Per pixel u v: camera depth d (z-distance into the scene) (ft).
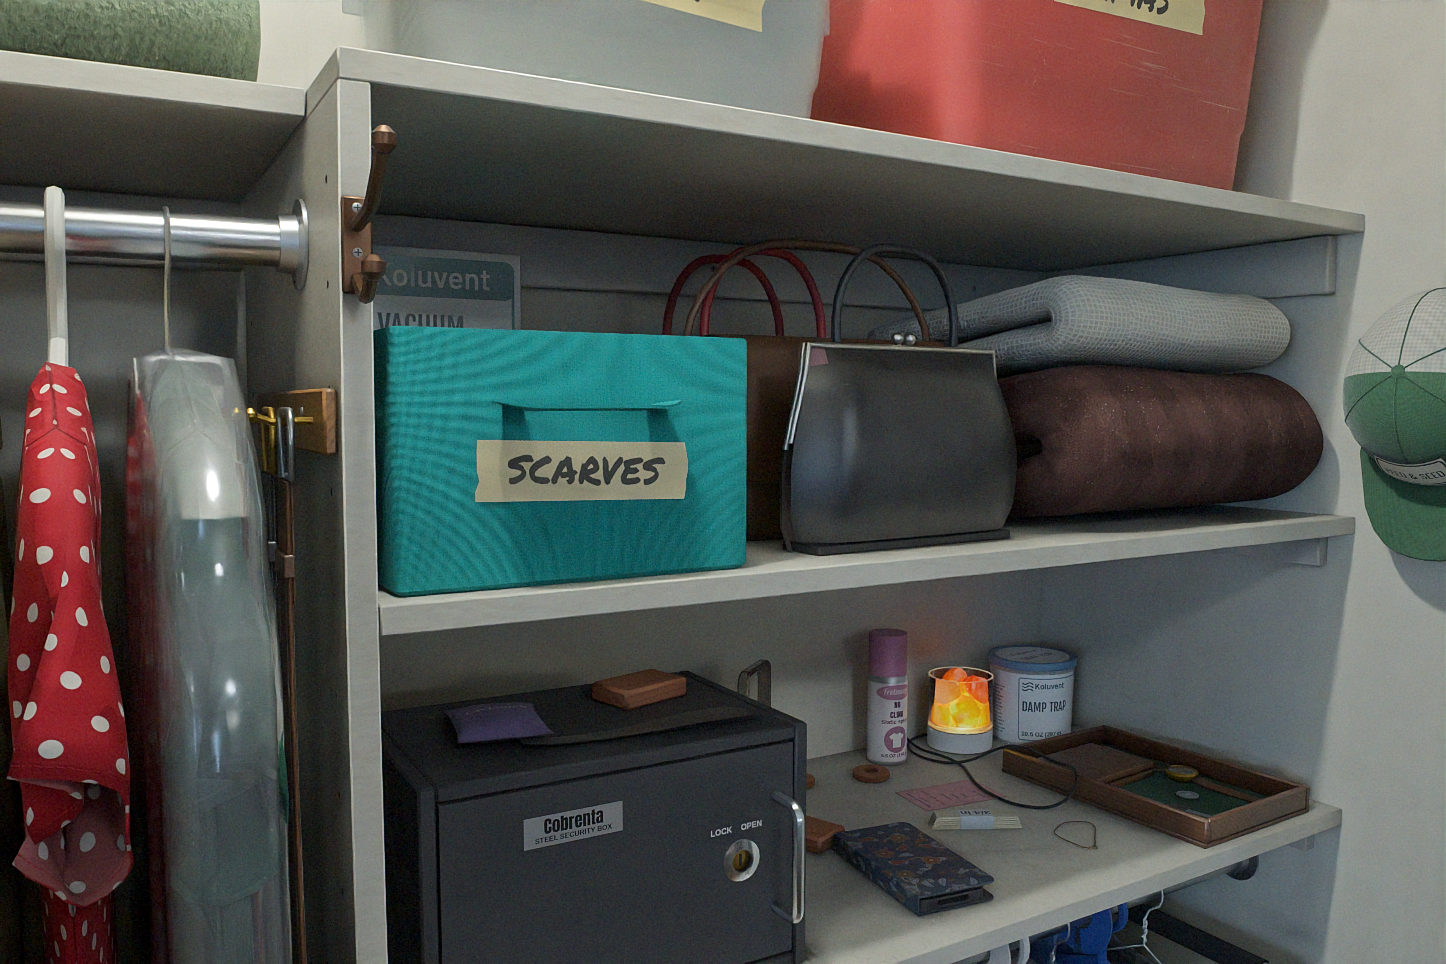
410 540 2.237
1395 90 3.710
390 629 2.161
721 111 2.477
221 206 3.265
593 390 2.426
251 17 2.286
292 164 2.516
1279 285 4.045
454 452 2.274
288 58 3.397
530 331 2.346
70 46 2.160
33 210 2.134
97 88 2.131
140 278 3.222
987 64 3.161
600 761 2.537
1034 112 3.291
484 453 2.305
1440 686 3.645
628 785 2.581
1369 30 3.777
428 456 2.247
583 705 2.989
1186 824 3.658
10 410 3.071
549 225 3.775
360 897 2.157
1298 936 4.110
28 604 1.561
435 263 3.401
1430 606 3.668
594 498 2.439
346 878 2.215
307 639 2.519
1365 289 3.829
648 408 2.397
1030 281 4.980
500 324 3.522
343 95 2.060
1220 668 4.384
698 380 2.559
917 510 2.985
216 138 2.514
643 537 2.508
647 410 2.496
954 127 3.197
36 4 2.088
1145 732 4.711
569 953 2.526
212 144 2.571
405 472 2.225
